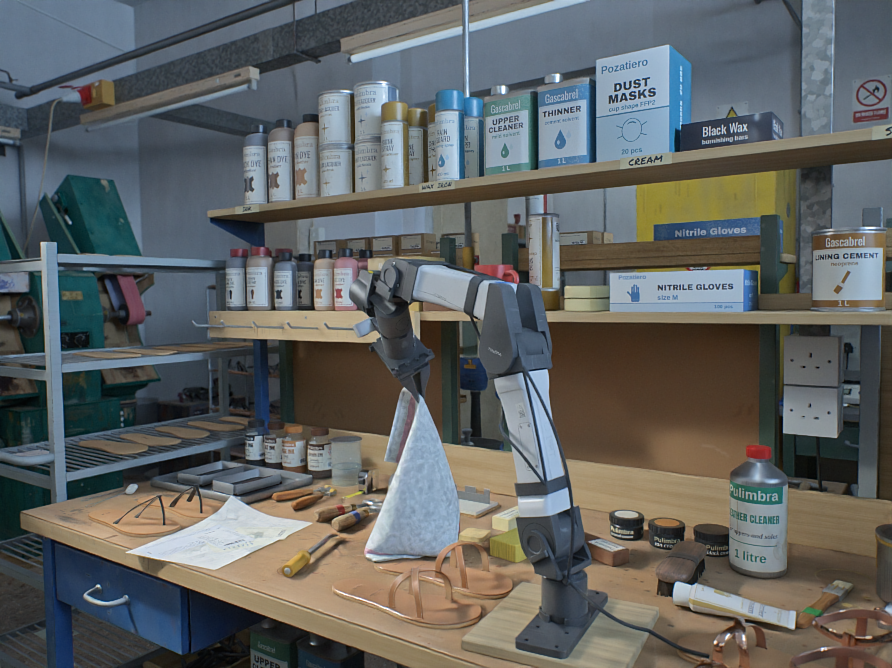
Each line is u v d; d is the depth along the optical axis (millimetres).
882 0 3208
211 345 2299
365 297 1208
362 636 1022
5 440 3835
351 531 1431
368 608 1076
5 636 2006
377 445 1891
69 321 3877
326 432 1854
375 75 4567
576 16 4038
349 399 2057
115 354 1970
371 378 2006
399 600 1084
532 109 1424
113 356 1901
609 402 1607
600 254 1603
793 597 1094
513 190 1508
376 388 1997
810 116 1290
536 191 1527
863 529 1258
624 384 1585
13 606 3235
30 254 5378
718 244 1457
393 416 1967
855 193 3304
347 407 2063
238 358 5462
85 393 4010
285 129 1902
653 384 1548
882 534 1079
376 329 1308
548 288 1484
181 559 1285
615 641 932
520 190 1509
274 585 1167
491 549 1288
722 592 1037
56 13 5502
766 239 1377
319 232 4809
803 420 1289
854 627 994
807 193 1299
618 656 893
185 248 5768
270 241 4937
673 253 1510
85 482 4005
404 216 4802
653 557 1268
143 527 1448
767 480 1157
